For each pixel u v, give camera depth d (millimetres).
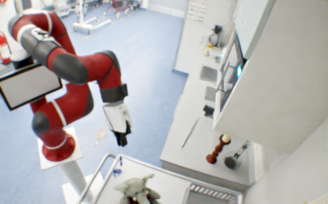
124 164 963
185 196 820
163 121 2509
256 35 487
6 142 1779
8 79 518
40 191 1499
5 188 1406
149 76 3278
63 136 864
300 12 399
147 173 947
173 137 1200
